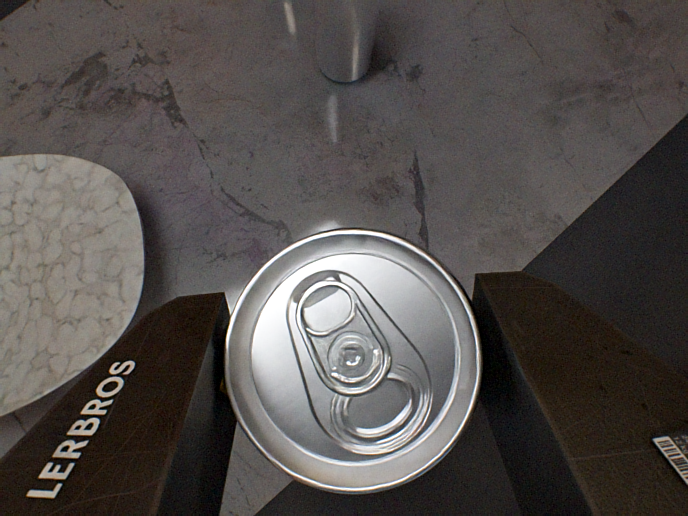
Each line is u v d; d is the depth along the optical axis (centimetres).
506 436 8.0
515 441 7.5
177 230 42.6
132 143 43.9
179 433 6.4
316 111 44.8
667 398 6.3
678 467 5.4
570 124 45.2
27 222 39.6
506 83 45.7
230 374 8.4
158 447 6.2
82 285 37.2
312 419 8.5
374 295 8.8
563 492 5.8
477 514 39.3
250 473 39.2
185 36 45.8
